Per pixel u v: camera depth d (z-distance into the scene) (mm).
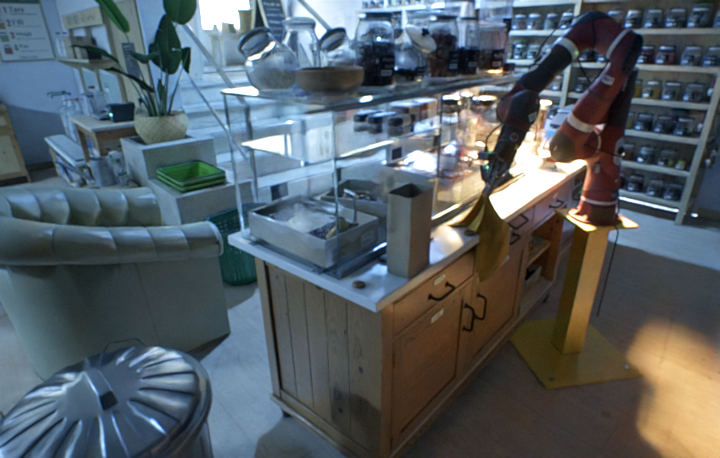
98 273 1772
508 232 1499
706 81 3410
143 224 2533
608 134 1711
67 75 5360
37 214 2087
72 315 1794
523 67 4487
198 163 3243
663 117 3482
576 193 2719
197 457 1105
